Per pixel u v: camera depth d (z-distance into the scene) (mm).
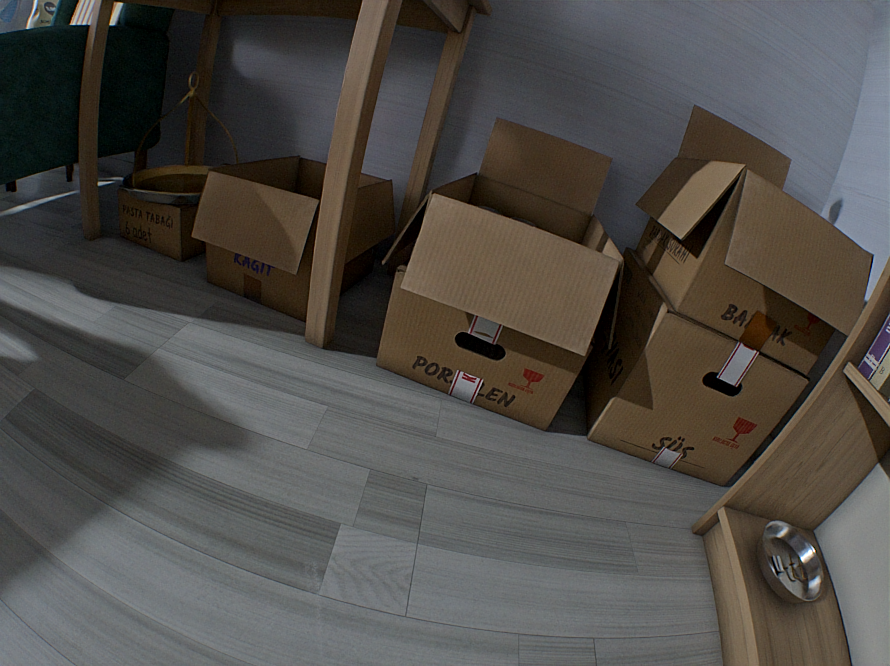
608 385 687
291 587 348
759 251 425
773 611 330
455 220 548
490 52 808
